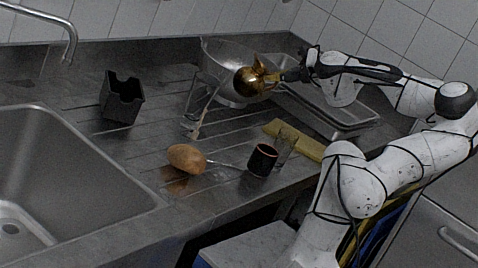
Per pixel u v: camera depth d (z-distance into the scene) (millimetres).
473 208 2164
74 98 2131
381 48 3139
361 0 3156
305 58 2180
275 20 3206
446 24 2973
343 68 1974
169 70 2634
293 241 1836
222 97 2552
